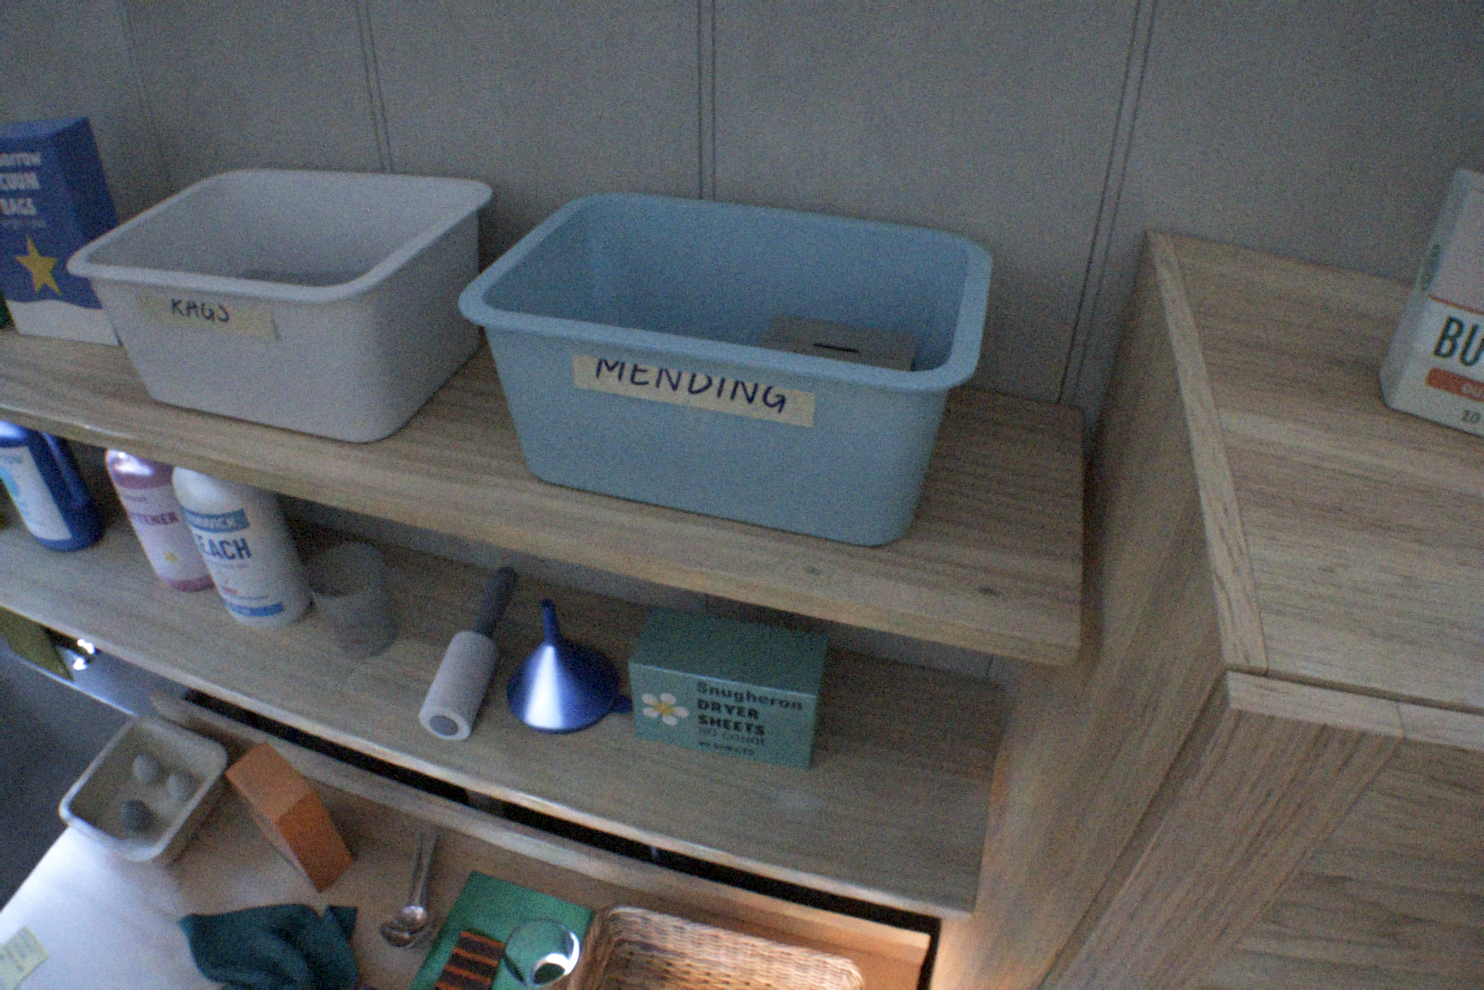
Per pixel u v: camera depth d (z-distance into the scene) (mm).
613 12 650
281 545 943
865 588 570
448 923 1160
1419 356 423
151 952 1085
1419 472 402
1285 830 327
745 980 1106
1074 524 618
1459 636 316
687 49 653
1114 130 598
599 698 906
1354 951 373
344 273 765
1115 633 513
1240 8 522
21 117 874
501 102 720
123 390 754
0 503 1157
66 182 713
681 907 1195
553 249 658
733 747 864
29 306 818
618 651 978
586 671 902
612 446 602
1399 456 413
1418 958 365
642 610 1026
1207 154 586
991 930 716
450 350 742
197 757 1308
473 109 731
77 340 829
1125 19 552
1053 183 635
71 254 760
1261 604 334
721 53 648
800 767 861
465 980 1093
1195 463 406
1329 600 334
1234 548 359
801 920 1137
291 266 828
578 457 618
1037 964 502
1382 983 383
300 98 767
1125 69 571
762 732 840
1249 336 505
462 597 1037
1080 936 427
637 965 1121
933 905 751
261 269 839
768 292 709
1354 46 509
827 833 807
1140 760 396
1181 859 355
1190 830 343
